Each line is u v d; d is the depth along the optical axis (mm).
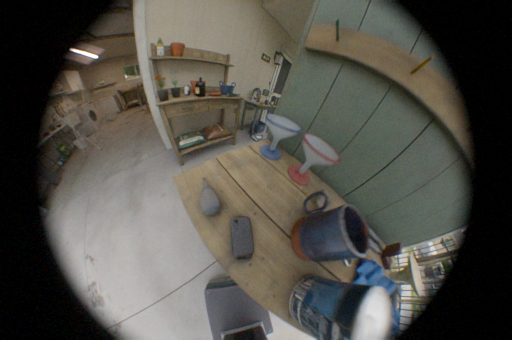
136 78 1757
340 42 77
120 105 1782
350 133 180
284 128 202
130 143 1076
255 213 173
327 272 106
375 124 125
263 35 815
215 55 750
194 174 195
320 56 132
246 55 1002
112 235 307
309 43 117
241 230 134
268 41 939
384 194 145
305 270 111
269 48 1064
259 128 2168
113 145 889
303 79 197
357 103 137
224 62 891
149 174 888
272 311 61
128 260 278
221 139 1421
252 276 98
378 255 118
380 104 98
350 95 140
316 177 295
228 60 889
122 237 359
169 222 665
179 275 408
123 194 591
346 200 248
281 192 221
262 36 825
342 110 171
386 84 68
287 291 85
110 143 880
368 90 104
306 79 191
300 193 232
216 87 1118
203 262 548
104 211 364
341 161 227
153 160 1039
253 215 170
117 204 495
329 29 69
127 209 533
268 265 113
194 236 671
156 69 460
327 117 207
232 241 120
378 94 92
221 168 227
